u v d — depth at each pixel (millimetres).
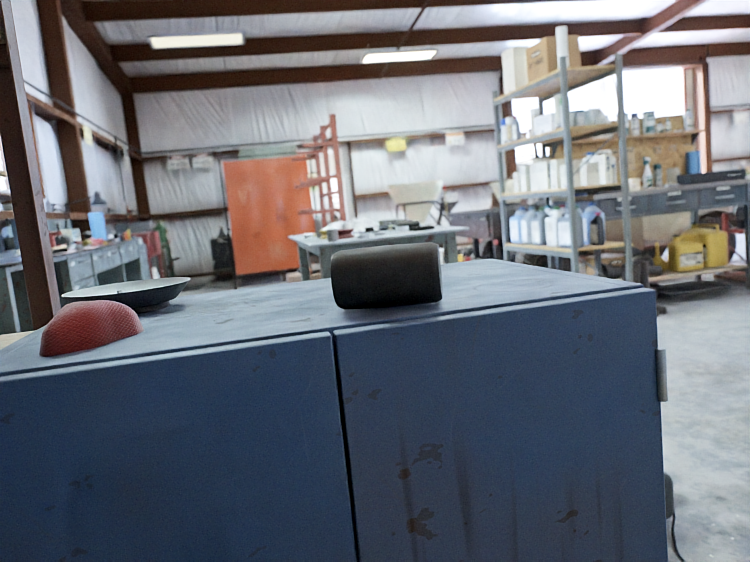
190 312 707
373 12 9202
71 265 3847
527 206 6023
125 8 8087
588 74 4379
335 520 534
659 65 12899
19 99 782
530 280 688
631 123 5447
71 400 481
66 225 5942
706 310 4548
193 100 11355
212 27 9078
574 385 567
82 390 482
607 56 12259
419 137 12055
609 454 581
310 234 3272
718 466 2141
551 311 555
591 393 571
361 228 3378
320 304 668
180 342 534
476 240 6709
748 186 5072
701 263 5181
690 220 5760
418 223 3046
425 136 12077
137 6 8113
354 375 525
